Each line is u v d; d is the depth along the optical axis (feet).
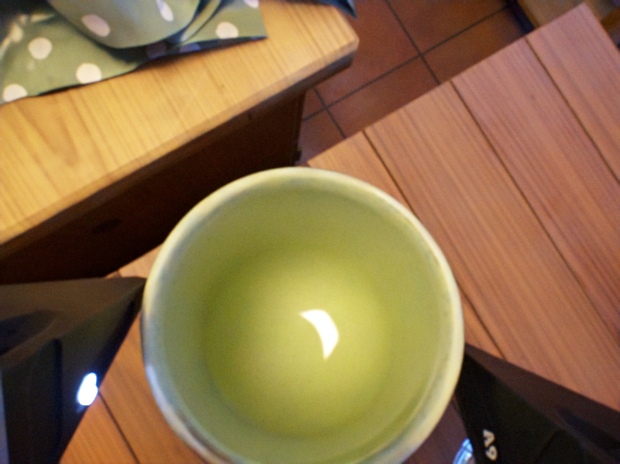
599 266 0.914
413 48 4.110
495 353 0.877
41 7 0.864
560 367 0.884
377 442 0.348
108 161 0.859
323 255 0.623
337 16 0.928
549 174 0.927
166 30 0.801
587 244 0.917
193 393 0.395
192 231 0.375
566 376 0.883
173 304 0.391
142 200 1.114
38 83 0.851
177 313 0.408
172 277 0.372
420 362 0.407
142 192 1.059
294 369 0.647
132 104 0.875
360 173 0.895
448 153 0.914
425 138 0.914
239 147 1.156
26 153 0.849
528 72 0.949
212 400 0.465
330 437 0.488
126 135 0.867
